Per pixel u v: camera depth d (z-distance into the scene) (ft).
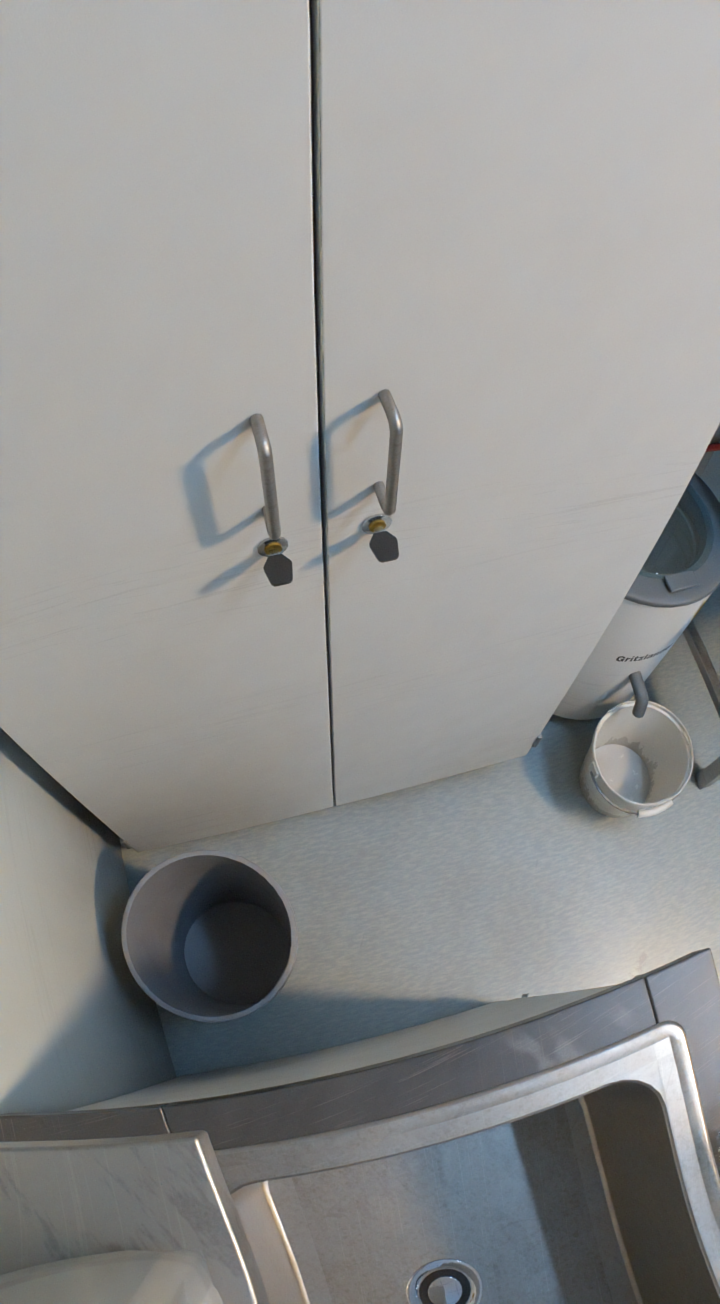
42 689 2.618
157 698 2.933
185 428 1.721
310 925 4.932
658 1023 1.975
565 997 2.942
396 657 3.180
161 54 0.849
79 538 1.960
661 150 1.190
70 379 1.469
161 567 2.191
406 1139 1.839
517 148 1.173
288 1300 1.945
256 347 1.556
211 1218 0.700
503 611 3.059
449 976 4.793
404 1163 2.399
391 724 3.877
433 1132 1.848
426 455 2.056
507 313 1.628
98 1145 0.737
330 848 5.154
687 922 4.911
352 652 3.030
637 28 0.959
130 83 0.876
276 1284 1.900
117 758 3.353
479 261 1.463
